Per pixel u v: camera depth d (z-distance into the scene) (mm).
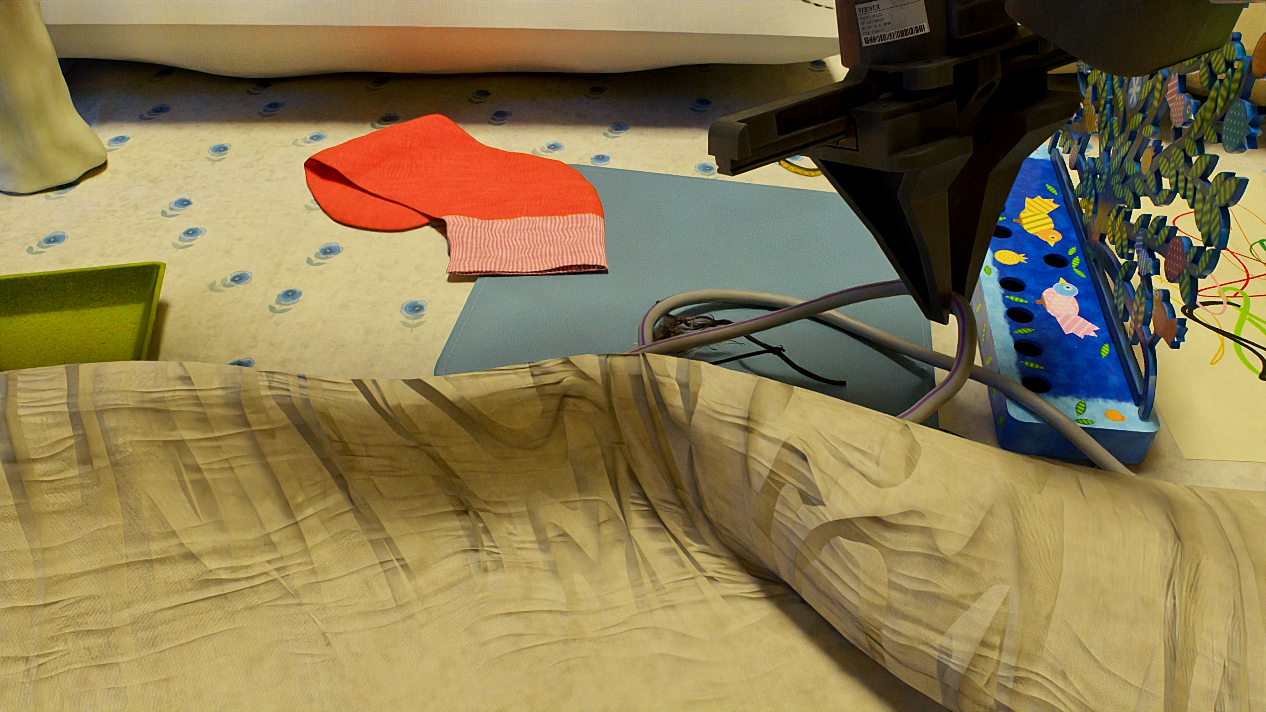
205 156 582
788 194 560
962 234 368
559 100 644
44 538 318
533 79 666
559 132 613
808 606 336
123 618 317
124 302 469
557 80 666
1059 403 411
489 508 346
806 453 313
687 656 320
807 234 531
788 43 583
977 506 300
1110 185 459
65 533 319
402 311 479
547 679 313
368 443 326
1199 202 365
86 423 317
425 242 523
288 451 325
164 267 467
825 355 458
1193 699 267
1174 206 566
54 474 317
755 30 576
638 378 328
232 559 328
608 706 307
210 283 492
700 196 556
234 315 474
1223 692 267
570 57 597
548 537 347
